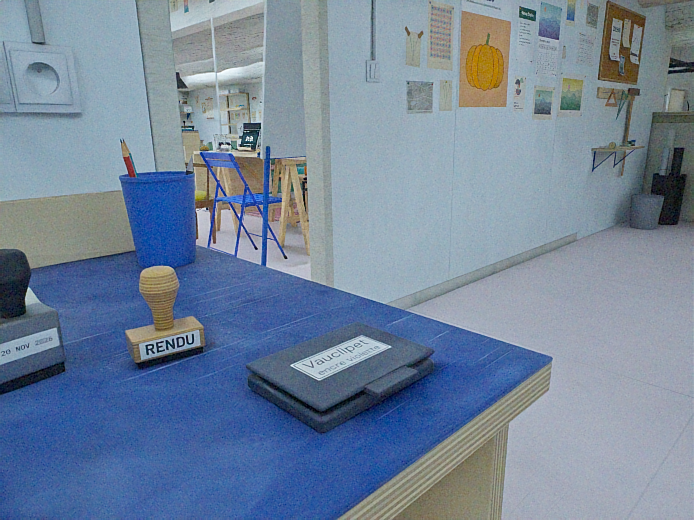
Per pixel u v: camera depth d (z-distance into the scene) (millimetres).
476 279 3078
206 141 11444
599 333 2291
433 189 2610
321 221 2125
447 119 2582
